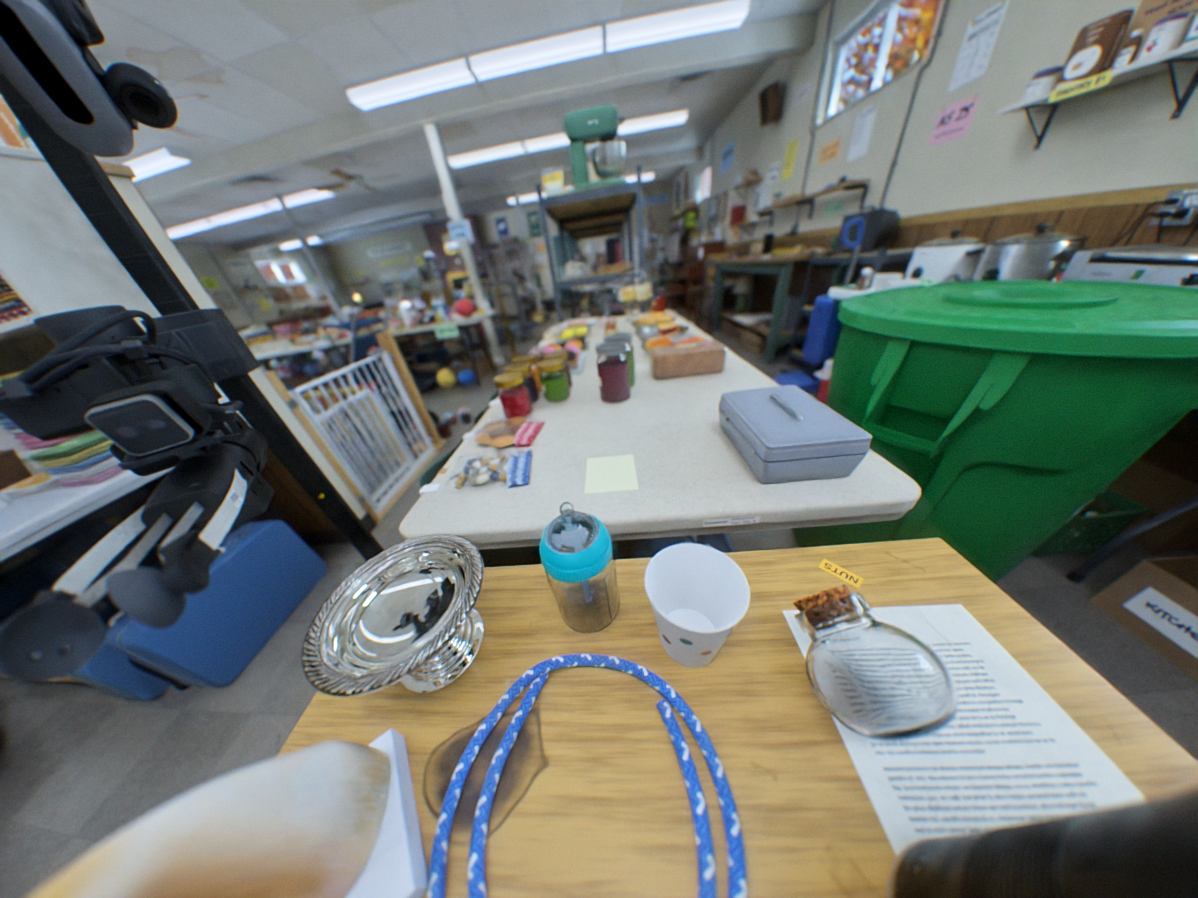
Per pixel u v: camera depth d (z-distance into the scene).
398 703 0.270
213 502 0.235
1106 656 0.757
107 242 0.350
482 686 0.274
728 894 0.162
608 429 0.625
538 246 8.907
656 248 8.803
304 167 3.850
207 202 4.237
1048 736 0.197
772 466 0.399
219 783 0.129
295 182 4.243
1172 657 0.719
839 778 0.198
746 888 0.163
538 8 2.108
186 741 0.863
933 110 1.746
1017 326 0.507
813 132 2.771
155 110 0.278
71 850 0.670
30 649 0.134
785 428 0.405
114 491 0.764
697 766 0.213
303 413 1.294
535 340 5.617
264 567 1.134
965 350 0.561
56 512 0.666
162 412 0.224
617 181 1.649
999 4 1.368
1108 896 0.076
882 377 0.673
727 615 0.261
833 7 2.349
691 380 0.799
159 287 0.389
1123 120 1.071
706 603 0.290
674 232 7.453
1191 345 0.404
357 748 0.195
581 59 2.714
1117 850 0.079
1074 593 0.897
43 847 0.674
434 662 0.281
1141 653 0.748
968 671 0.235
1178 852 0.067
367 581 0.286
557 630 0.309
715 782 0.200
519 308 5.426
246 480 0.266
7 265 0.623
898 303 0.755
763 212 3.515
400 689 0.279
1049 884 0.091
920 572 0.309
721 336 4.092
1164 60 0.882
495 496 0.482
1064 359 0.482
